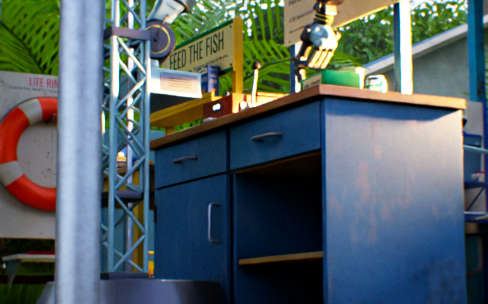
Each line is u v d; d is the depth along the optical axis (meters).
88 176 0.852
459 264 3.508
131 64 3.706
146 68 3.608
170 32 3.769
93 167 0.855
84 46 0.863
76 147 0.852
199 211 4.014
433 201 3.492
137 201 3.597
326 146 3.337
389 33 29.152
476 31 7.862
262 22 13.221
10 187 6.112
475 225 7.066
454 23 29.419
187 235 4.085
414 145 3.484
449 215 3.513
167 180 4.260
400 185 3.442
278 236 3.896
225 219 3.841
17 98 6.281
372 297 3.347
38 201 6.157
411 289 3.415
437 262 3.471
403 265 3.412
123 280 3.413
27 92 6.312
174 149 4.223
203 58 5.070
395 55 3.830
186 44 5.231
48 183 6.304
